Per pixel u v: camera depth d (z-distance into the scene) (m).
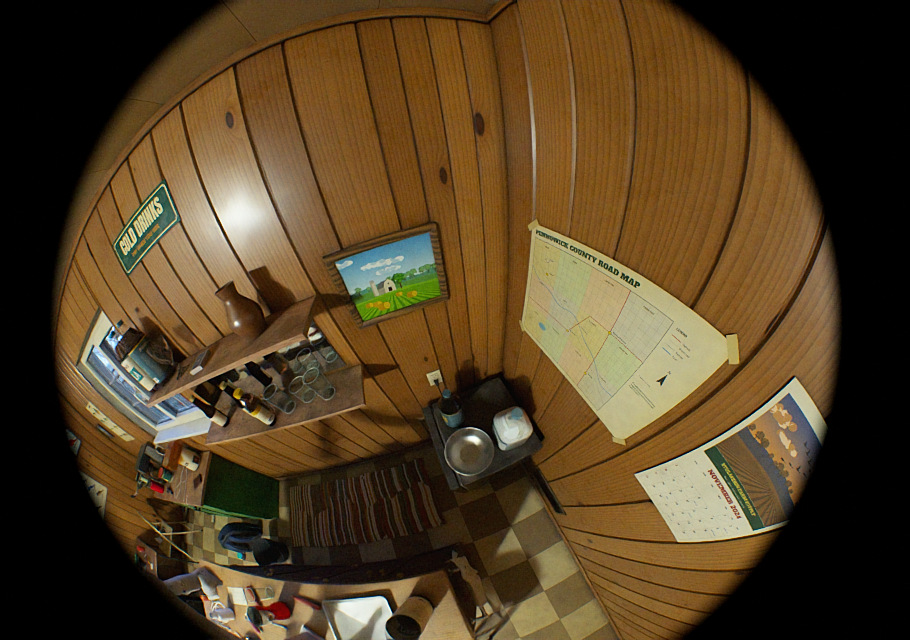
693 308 0.193
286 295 0.526
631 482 0.358
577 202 0.356
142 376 0.255
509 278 0.779
